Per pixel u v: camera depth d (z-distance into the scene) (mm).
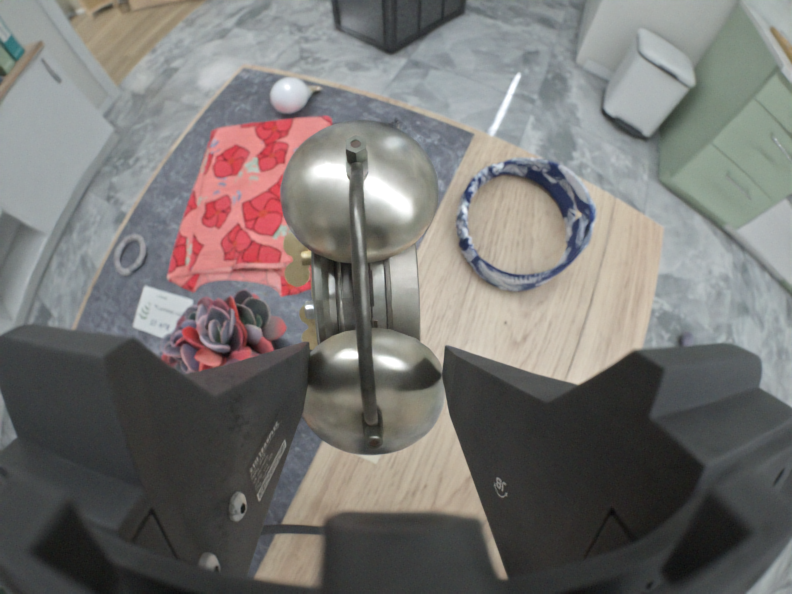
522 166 404
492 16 1544
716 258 1181
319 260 112
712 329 1102
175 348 267
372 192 95
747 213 983
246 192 406
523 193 421
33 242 1117
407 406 104
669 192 1259
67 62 1001
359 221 73
